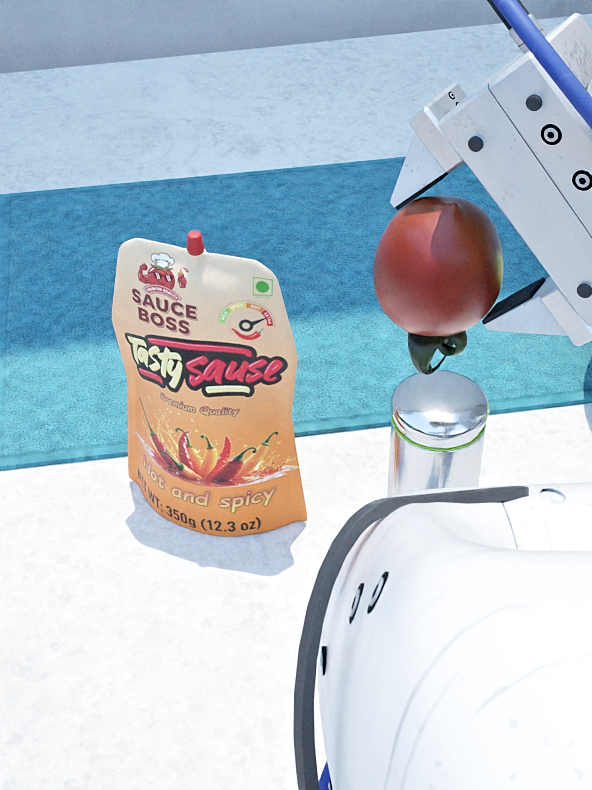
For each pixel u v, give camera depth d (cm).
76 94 118.0
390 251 52.3
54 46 134.4
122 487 78.9
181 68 121.6
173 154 109.5
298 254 97.1
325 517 76.8
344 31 138.8
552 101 45.5
